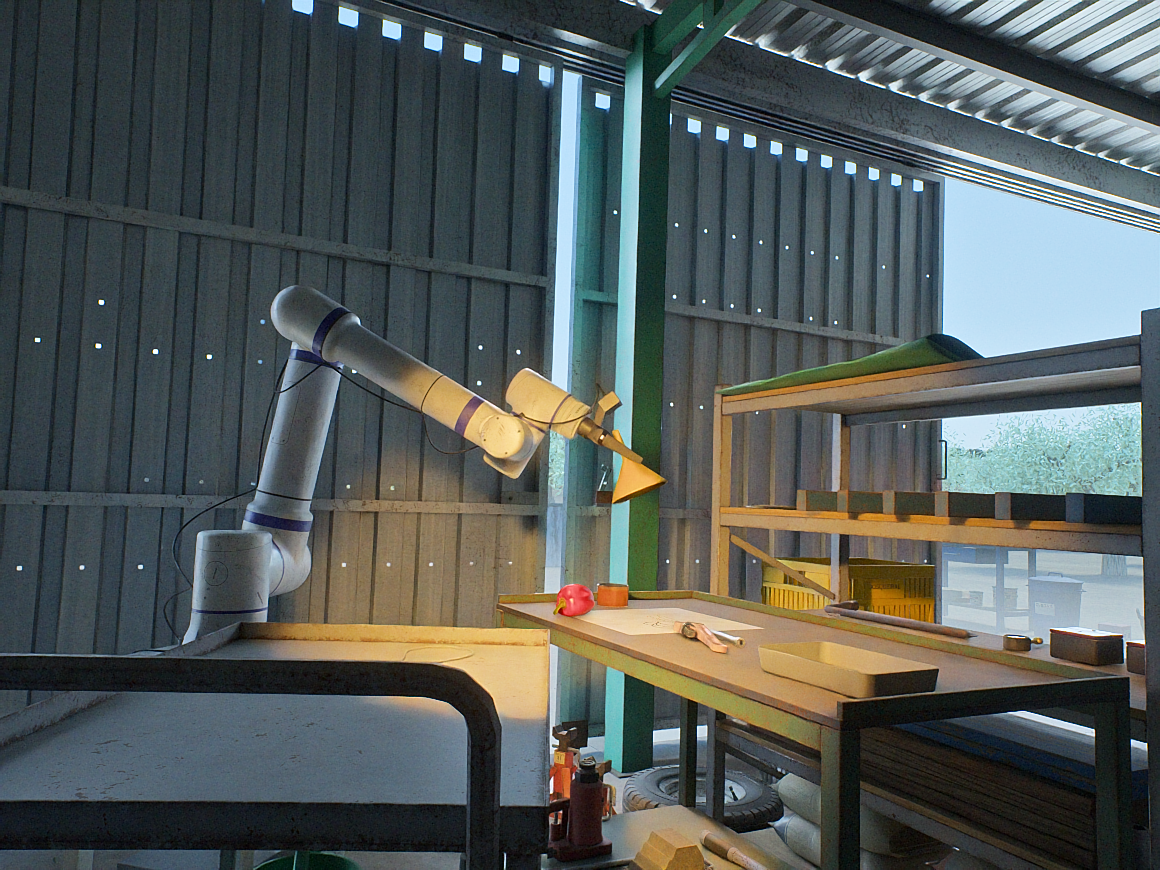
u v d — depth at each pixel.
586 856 1.998
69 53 2.760
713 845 2.052
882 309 4.459
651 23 3.678
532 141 3.485
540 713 1.080
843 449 2.696
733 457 3.985
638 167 3.461
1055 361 1.589
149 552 2.794
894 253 4.549
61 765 0.836
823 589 2.657
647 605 2.224
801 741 1.167
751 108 4.018
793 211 4.215
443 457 3.255
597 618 1.948
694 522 3.870
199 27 2.959
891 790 1.887
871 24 3.564
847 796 1.100
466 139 3.381
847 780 1.101
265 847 0.664
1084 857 1.523
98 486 2.738
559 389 2.077
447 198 3.309
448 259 3.299
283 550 2.068
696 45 3.213
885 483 4.414
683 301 3.925
